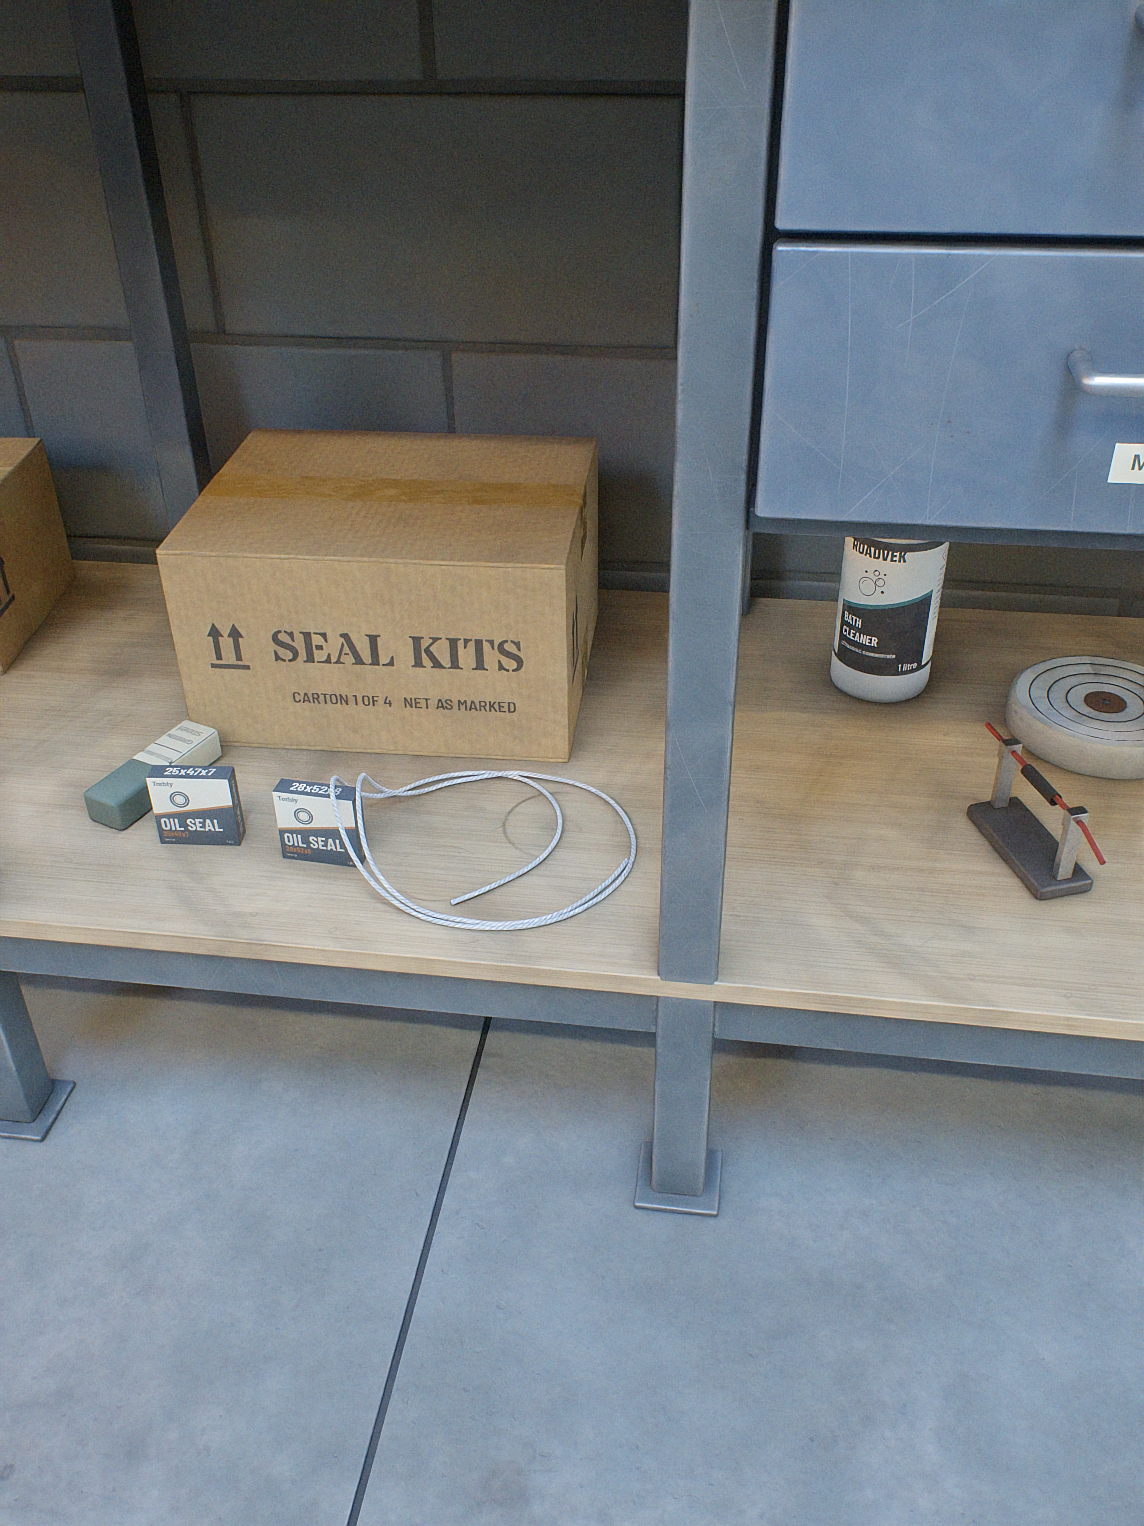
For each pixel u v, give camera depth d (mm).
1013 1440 907
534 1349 965
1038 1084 1156
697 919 903
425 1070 1179
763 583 1432
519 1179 1084
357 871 1036
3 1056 1085
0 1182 1090
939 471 698
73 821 1094
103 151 1194
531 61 1188
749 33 612
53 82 1259
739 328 684
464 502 1143
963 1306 987
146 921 993
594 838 1065
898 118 611
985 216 628
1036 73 594
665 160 1216
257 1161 1102
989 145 612
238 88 1239
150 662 1296
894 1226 1043
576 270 1281
